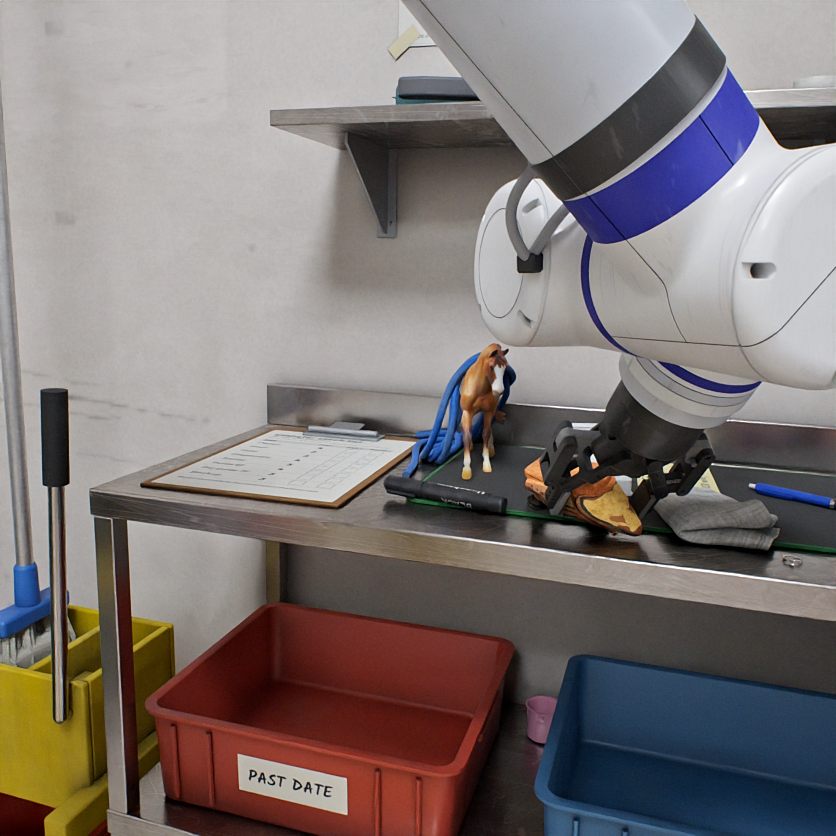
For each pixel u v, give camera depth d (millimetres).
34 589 1115
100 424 1332
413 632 1128
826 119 810
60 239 1295
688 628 1078
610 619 1110
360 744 1047
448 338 1116
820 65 920
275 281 1186
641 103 308
